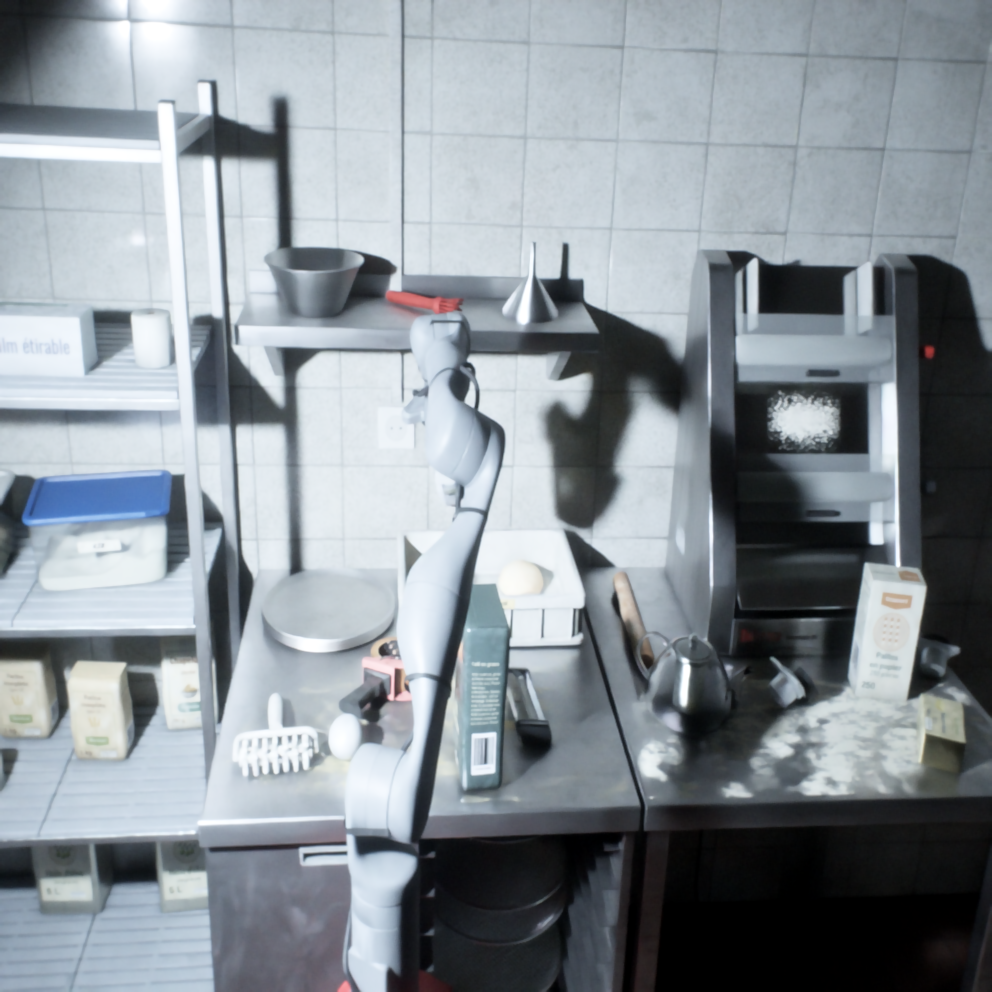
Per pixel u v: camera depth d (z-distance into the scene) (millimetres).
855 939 2836
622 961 1929
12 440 2302
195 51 2092
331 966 1863
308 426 2361
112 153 1753
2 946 2458
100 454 2332
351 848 1328
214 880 1779
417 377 2351
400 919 1360
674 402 2434
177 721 2443
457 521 1459
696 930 2833
